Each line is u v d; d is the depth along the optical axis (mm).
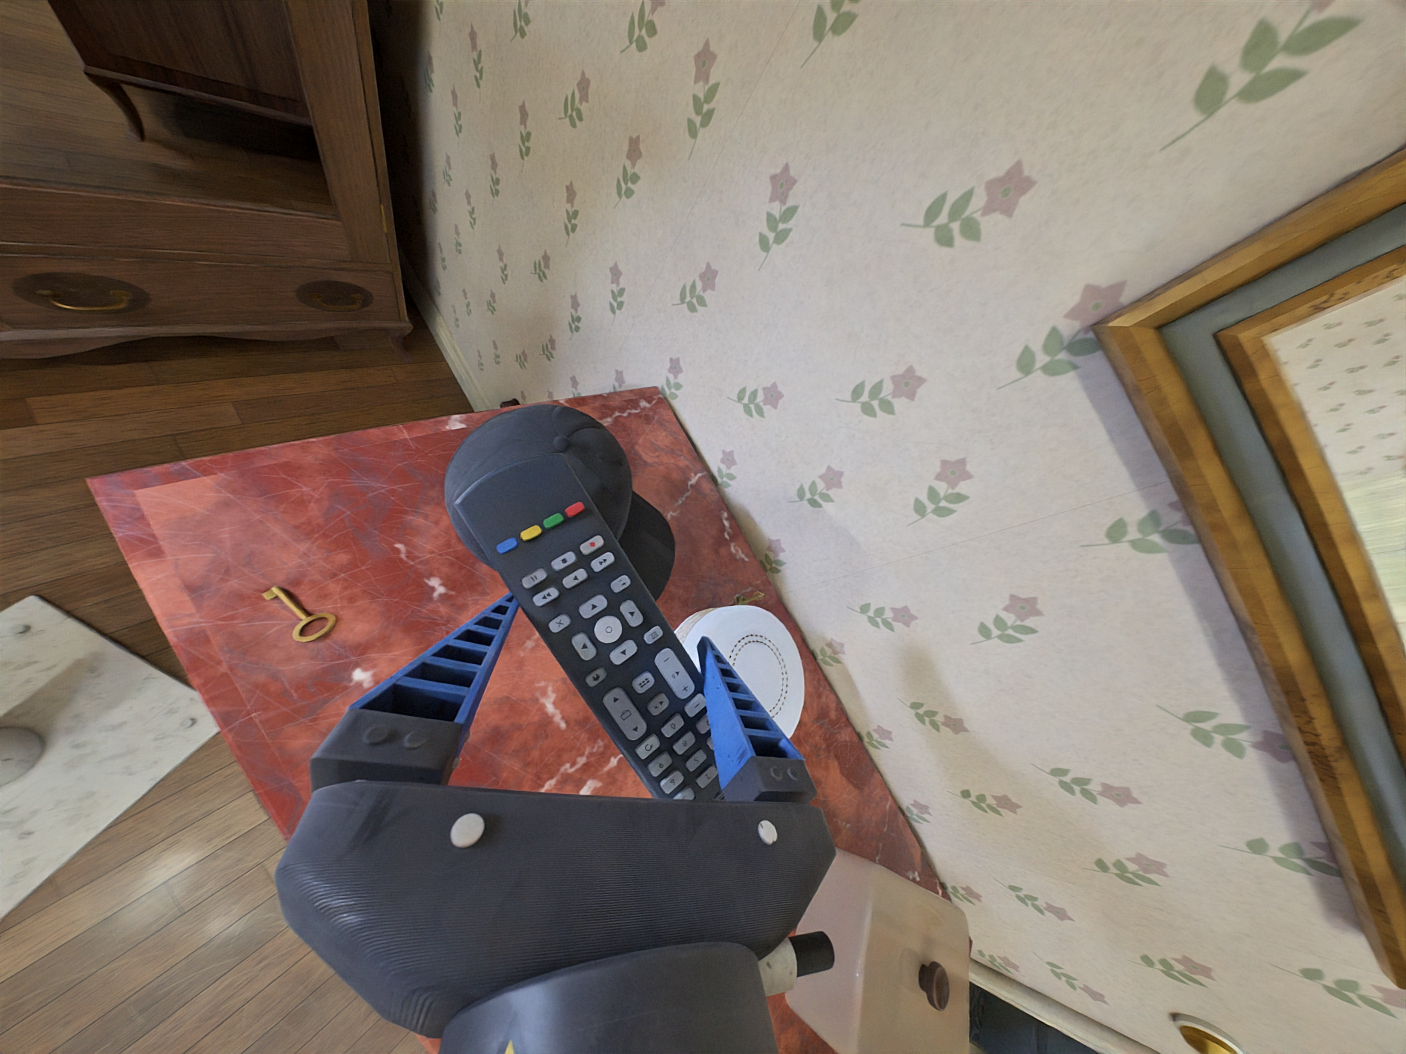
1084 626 321
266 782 216
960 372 312
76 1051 487
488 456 276
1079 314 247
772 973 74
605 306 592
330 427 970
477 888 57
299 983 642
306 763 229
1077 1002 496
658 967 51
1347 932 262
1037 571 331
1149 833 346
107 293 617
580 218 547
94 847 561
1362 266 153
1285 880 281
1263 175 174
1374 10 136
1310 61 152
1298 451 187
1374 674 196
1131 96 193
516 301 781
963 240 273
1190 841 322
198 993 573
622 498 335
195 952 586
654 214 456
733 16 307
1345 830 220
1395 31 135
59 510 648
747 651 384
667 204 437
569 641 144
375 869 53
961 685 433
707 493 539
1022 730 401
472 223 775
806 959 80
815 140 309
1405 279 148
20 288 546
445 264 962
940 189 269
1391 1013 258
